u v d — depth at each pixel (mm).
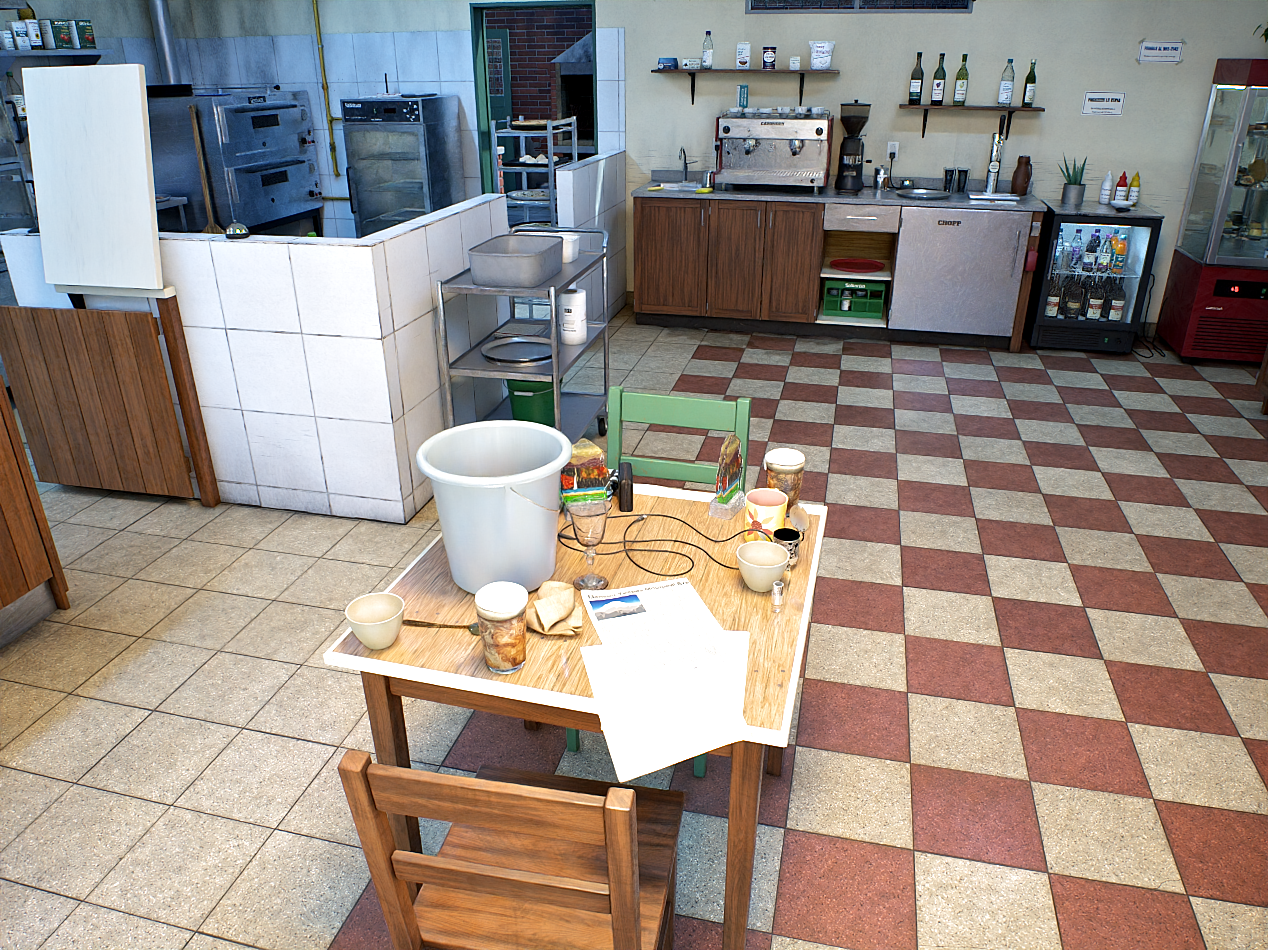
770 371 5277
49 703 2569
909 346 5729
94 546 3415
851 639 2851
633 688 1455
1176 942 1846
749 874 1550
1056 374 5221
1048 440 4321
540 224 5725
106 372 3483
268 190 6186
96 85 3121
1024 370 5289
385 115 5922
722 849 2094
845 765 2342
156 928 1893
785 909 1943
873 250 6124
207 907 1944
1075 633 2869
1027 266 5327
